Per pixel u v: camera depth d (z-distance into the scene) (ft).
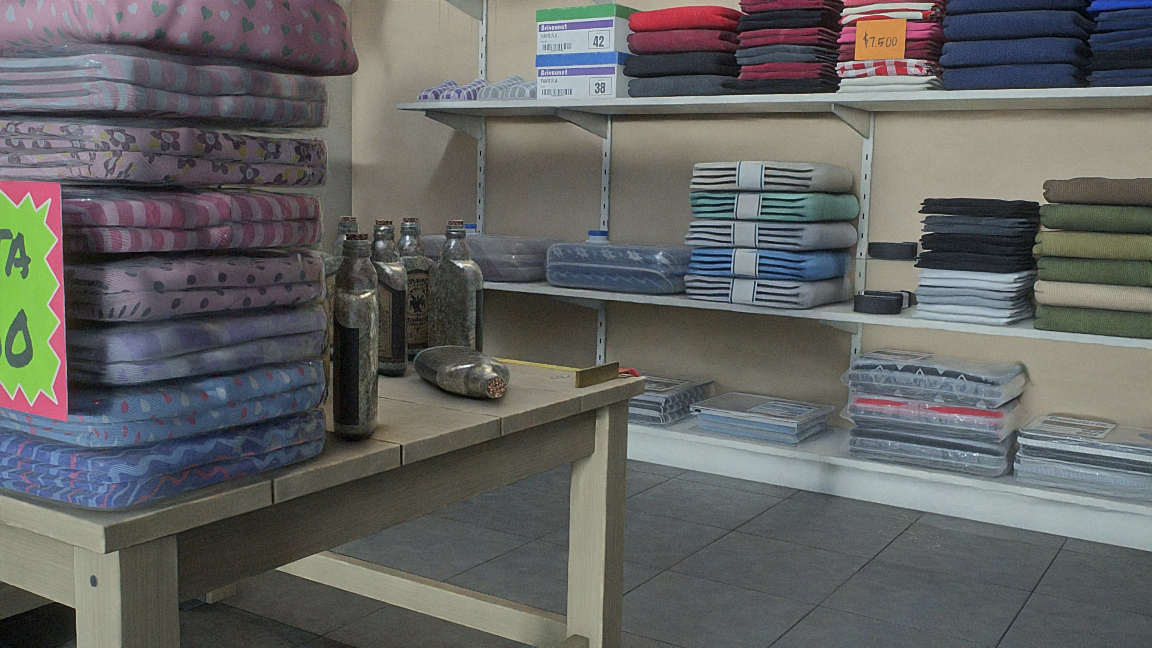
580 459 4.718
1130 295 7.291
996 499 8.009
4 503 2.812
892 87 8.060
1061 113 8.468
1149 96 7.217
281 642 5.668
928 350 9.181
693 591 6.532
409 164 11.993
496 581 6.612
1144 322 7.280
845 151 9.398
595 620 4.755
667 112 10.043
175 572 2.832
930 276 8.050
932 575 6.912
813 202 8.455
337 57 3.087
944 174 8.977
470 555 7.056
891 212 9.237
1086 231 7.533
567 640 4.742
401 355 4.635
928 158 9.034
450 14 11.504
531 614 5.021
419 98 10.527
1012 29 7.534
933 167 9.019
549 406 4.167
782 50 8.485
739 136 9.903
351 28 12.247
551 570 6.824
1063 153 8.486
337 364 3.442
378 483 3.538
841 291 9.016
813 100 8.359
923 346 9.200
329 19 3.054
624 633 5.895
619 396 4.611
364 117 12.277
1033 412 8.782
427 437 3.580
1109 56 7.289
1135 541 7.540
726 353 10.174
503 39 11.176
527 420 4.051
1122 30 7.342
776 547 7.374
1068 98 7.522
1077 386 8.590
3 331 2.644
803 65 8.434
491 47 11.265
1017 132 8.650
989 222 7.827
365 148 12.312
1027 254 8.264
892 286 9.291
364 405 3.460
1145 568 7.149
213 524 2.992
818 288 8.673
